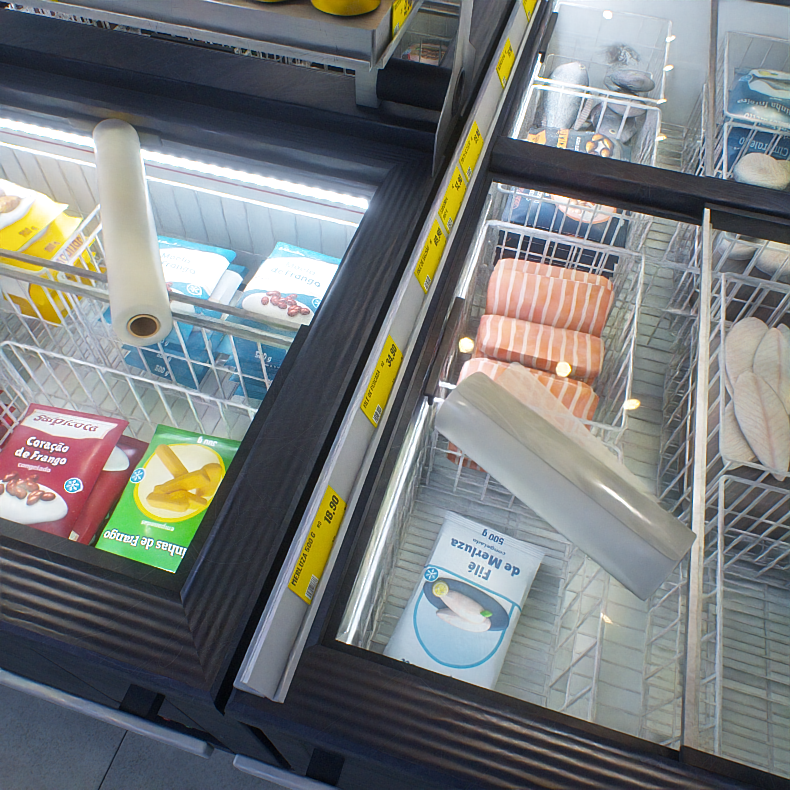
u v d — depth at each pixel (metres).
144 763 1.294
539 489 0.722
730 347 1.135
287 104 1.136
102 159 1.019
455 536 1.105
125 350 1.348
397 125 1.107
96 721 1.334
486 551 1.090
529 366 1.123
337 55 0.771
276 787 1.278
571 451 0.727
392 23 0.785
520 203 1.360
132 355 1.317
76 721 1.332
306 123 1.154
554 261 1.395
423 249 0.918
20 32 1.239
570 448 0.731
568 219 1.320
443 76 1.060
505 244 1.421
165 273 1.226
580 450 0.735
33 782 1.269
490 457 0.752
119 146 1.035
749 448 1.019
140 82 1.188
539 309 1.172
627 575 0.684
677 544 0.668
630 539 0.677
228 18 0.774
